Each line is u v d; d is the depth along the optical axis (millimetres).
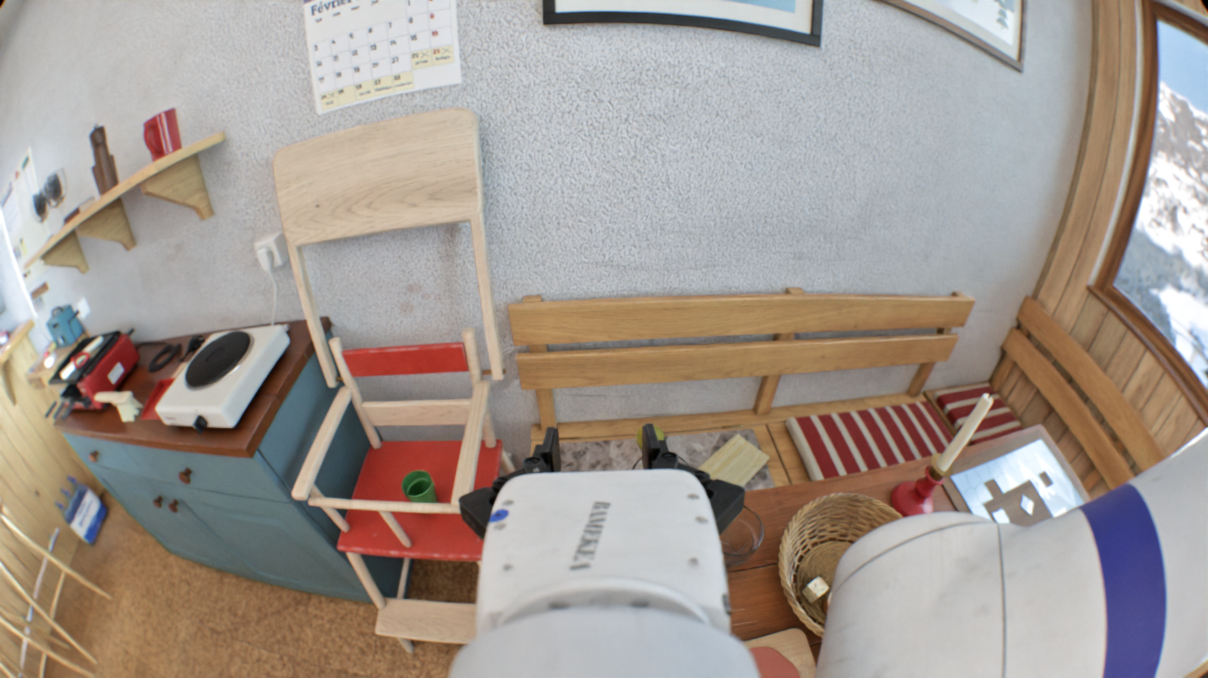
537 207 784
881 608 122
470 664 84
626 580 113
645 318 902
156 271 723
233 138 586
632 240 842
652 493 183
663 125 697
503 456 1013
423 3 513
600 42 596
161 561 1019
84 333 750
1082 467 729
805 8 537
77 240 564
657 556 140
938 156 715
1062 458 584
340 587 992
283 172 609
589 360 964
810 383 1138
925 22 519
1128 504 58
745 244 859
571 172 746
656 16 555
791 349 985
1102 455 625
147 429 569
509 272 867
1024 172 709
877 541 149
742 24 561
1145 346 482
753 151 731
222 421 562
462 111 606
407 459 923
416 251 816
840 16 545
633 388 1097
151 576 945
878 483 625
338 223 673
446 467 909
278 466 665
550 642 81
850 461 962
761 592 503
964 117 644
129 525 1089
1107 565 53
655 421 1152
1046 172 695
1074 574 63
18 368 592
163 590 921
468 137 629
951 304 925
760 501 621
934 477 518
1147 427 465
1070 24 371
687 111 681
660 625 87
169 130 440
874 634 116
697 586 126
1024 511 511
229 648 853
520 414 1130
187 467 619
